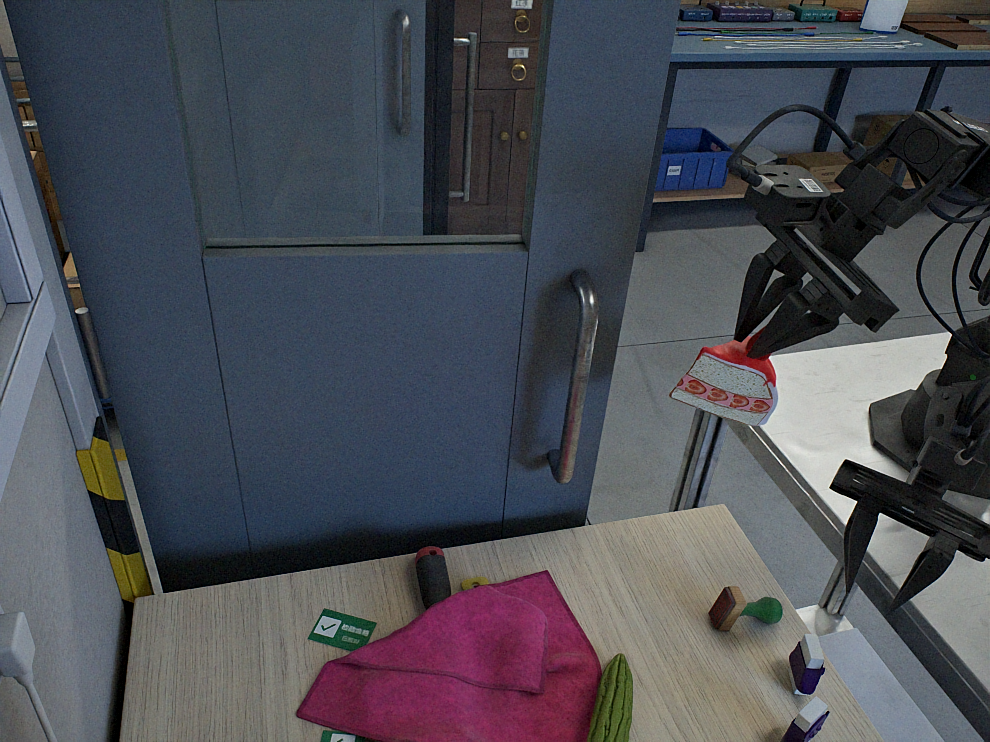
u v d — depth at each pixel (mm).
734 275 3236
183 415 846
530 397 907
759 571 944
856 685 1462
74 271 2236
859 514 777
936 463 702
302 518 960
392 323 821
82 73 639
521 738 756
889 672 1489
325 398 862
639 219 796
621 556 949
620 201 781
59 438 699
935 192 628
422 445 923
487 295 819
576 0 666
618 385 2582
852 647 1528
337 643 828
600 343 878
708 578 931
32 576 594
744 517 2142
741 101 3752
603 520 2099
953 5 3732
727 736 775
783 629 880
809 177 616
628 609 888
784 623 887
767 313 728
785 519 2146
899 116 3827
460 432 921
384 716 753
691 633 868
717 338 2848
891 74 3880
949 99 4053
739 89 3714
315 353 827
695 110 3717
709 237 3503
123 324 773
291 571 1010
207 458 884
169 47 649
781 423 1116
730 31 3168
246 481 912
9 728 520
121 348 788
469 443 932
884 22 3288
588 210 781
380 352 839
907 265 3412
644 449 2338
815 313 693
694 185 3482
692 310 2992
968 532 791
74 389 717
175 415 844
